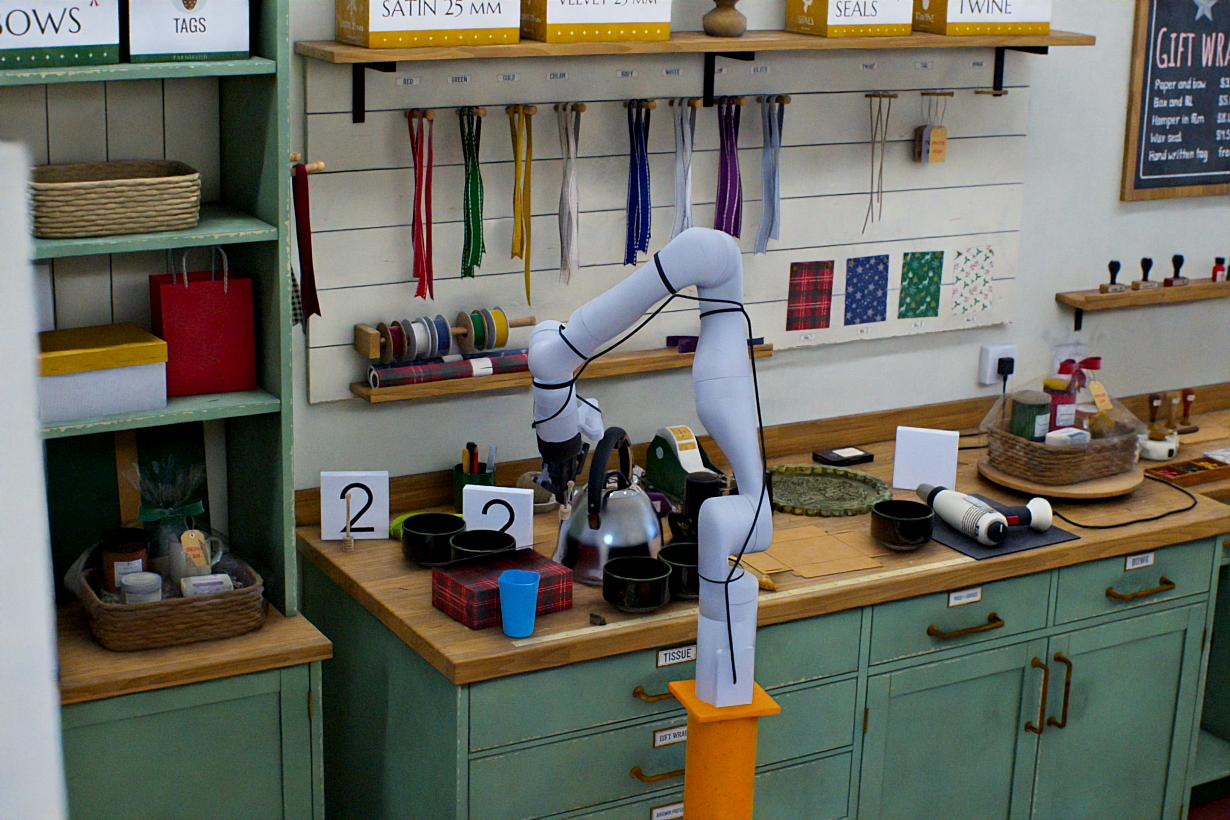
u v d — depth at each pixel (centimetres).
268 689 343.1
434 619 339.8
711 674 314.0
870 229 432.9
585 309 320.9
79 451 355.4
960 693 386.1
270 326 343.7
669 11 375.5
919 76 428.9
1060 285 467.6
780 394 434.8
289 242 336.3
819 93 417.2
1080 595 394.8
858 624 367.4
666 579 343.0
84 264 349.7
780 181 417.9
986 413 463.4
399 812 356.5
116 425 329.7
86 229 322.9
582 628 337.9
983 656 385.7
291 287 356.5
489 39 359.5
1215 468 444.4
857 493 412.3
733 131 399.6
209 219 341.4
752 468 310.0
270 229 334.5
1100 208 467.8
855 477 422.2
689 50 378.1
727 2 388.3
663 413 420.9
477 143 373.6
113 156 347.2
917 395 454.3
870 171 428.9
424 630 334.9
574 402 333.3
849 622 366.2
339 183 369.1
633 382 415.2
